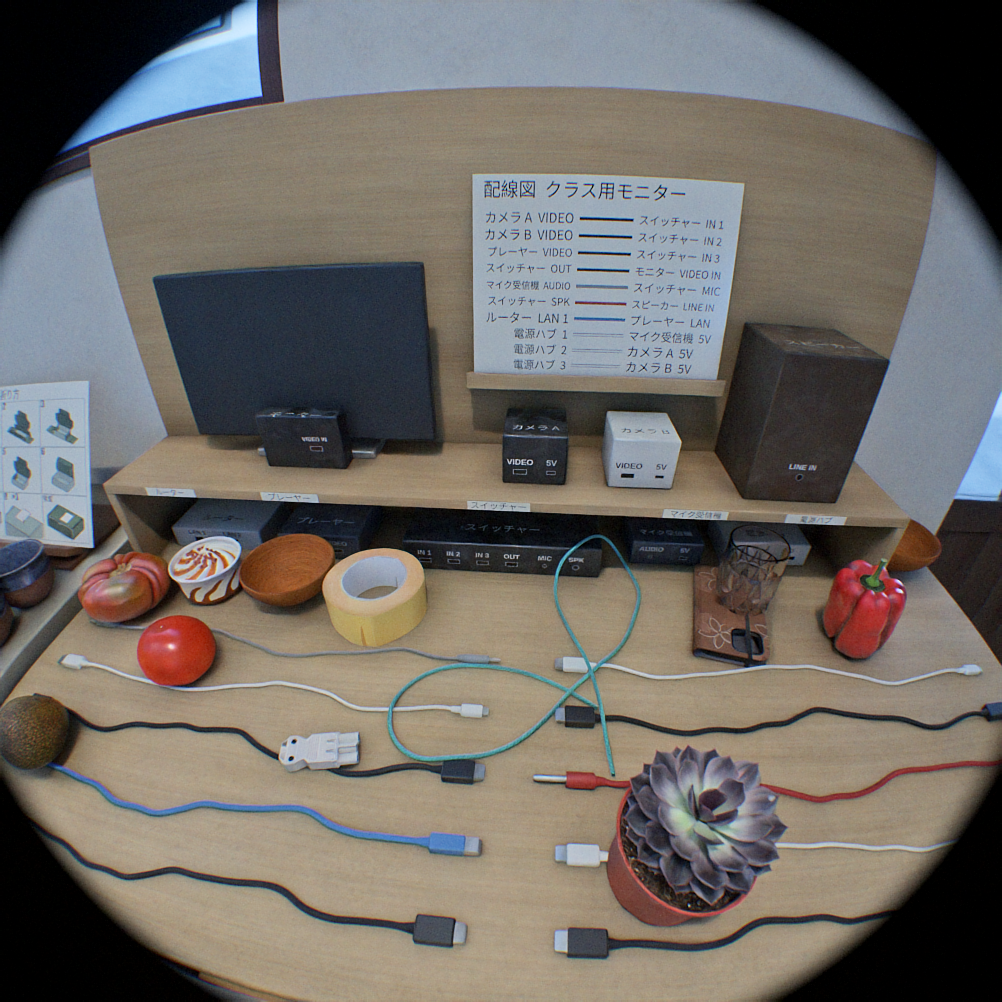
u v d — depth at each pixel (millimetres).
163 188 536
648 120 471
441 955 322
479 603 629
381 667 546
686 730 473
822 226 508
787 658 549
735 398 603
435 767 441
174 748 454
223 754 453
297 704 504
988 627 1067
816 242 519
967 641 551
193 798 414
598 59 475
